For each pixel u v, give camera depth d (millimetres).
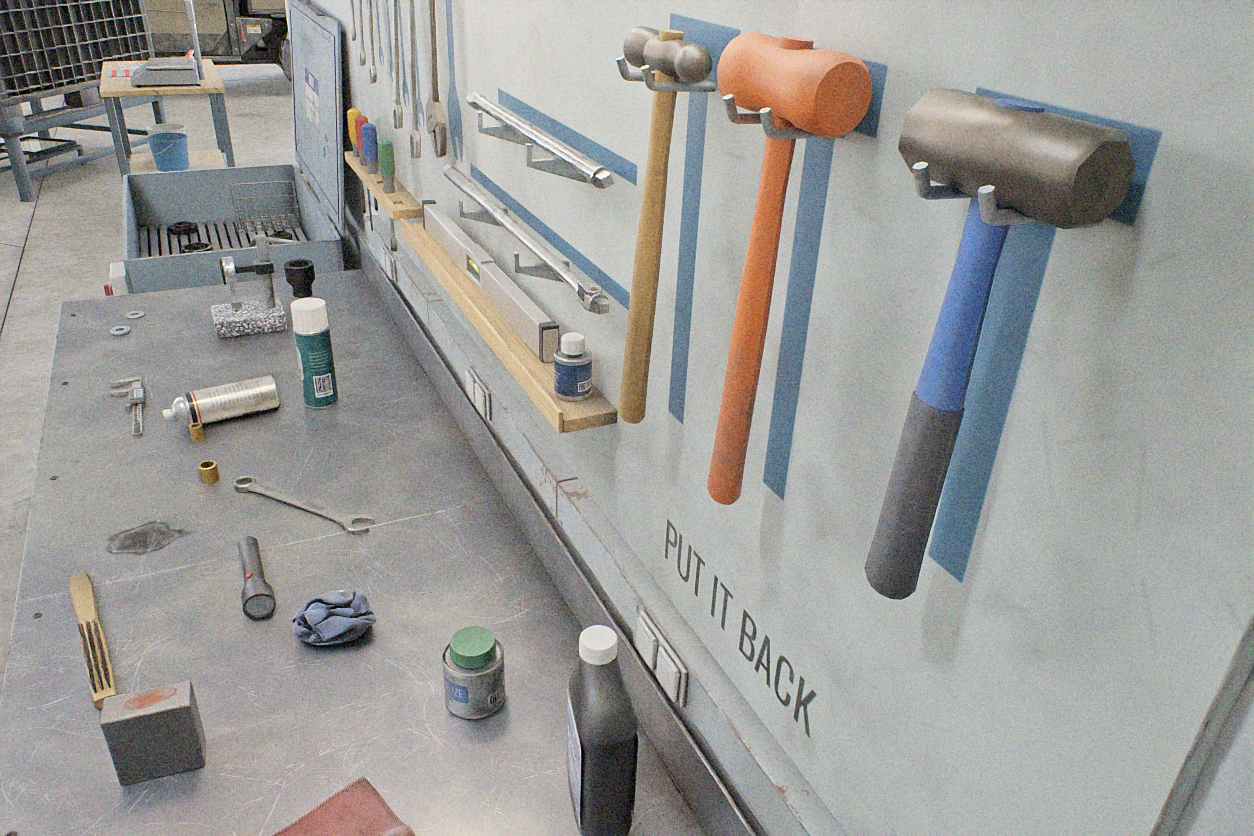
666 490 1019
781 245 737
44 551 1420
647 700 1125
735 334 719
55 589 1345
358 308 2290
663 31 768
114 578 1370
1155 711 497
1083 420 506
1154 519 477
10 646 1242
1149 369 465
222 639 1268
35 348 4074
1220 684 461
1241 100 403
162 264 2448
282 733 1131
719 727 965
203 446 1701
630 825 1022
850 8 617
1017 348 538
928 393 538
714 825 1007
